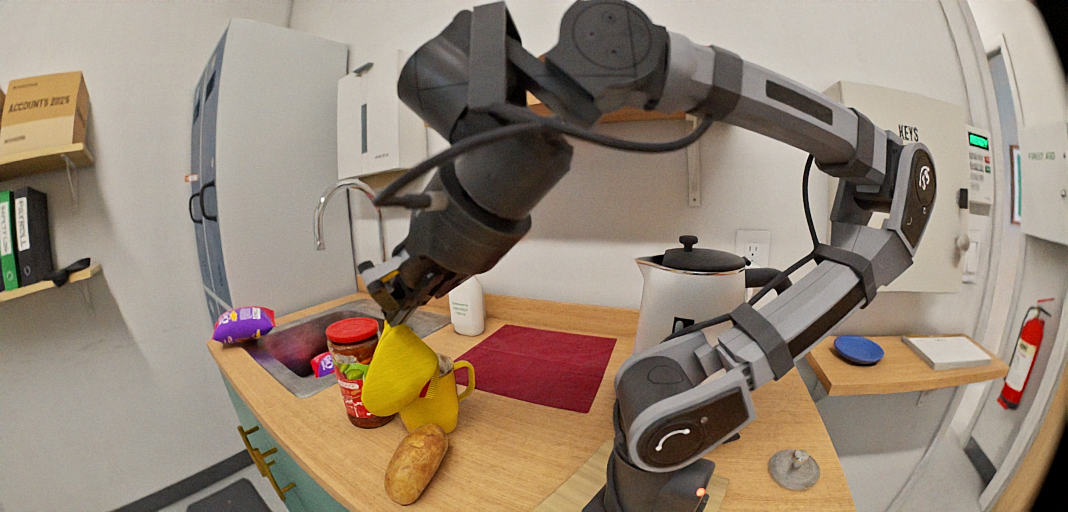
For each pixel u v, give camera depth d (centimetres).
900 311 34.5
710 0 45.0
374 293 21.1
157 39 61.7
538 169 17.4
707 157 53.1
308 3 107.3
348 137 83.3
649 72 14.5
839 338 39.4
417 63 16.7
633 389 21.2
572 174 66.7
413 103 18.3
